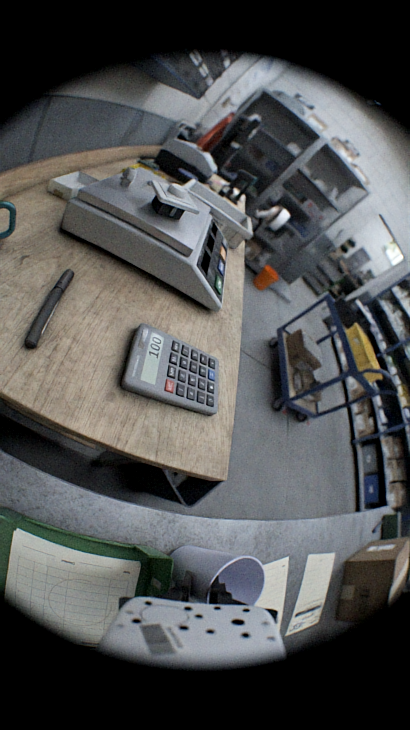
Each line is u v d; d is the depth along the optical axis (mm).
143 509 224
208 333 401
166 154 658
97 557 161
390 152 1303
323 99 1092
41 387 205
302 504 1541
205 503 1128
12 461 165
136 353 275
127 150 564
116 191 293
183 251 331
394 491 1672
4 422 735
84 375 242
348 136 1406
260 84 960
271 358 2185
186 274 356
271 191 1968
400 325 2609
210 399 316
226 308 472
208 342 390
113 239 311
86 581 137
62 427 212
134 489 963
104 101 262
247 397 1726
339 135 1446
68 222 283
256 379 1892
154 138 688
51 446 832
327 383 1407
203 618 70
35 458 761
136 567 176
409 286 2800
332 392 2799
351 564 339
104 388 250
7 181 222
